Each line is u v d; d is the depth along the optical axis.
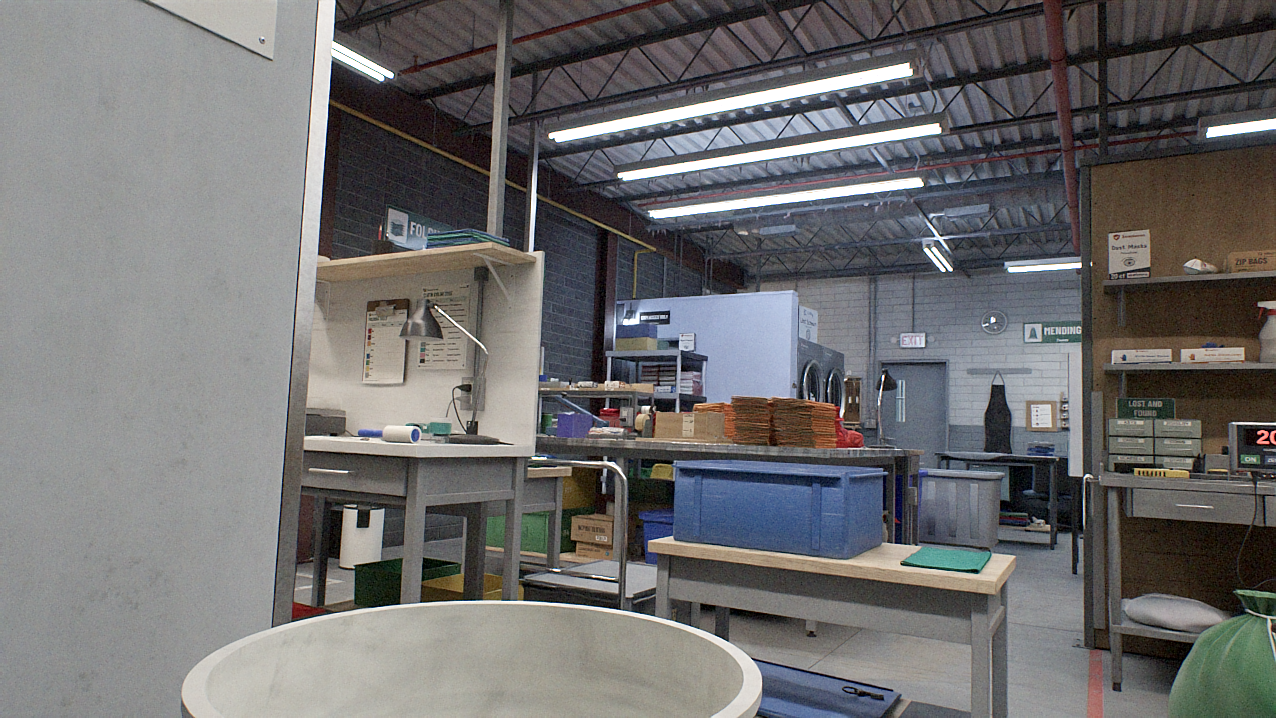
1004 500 9.455
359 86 5.825
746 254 9.597
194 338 0.621
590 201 8.471
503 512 3.005
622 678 0.559
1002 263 9.561
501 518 4.920
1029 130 6.601
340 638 0.527
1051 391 9.876
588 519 4.614
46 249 0.534
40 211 0.531
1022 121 5.388
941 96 5.976
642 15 5.021
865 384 11.046
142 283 0.588
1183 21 4.799
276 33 0.686
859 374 11.100
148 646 0.589
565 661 0.577
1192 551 3.671
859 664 3.412
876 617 2.156
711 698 0.493
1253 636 1.819
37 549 0.528
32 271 0.527
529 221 5.643
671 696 0.529
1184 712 1.880
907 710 2.415
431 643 0.568
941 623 2.072
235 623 0.649
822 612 2.231
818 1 4.647
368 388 3.059
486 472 2.497
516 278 2.735
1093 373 3.936
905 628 2.116
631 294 9.414
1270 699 1.717
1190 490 3.077
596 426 4.998
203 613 0.626
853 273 10.445
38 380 0.530
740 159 5.717
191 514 0.618
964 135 6.760
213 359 0.634
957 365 10.459
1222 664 1.821
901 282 10.923
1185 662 1.982
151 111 0.595
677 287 10.447
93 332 0.559
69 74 0.547
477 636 0.580
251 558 0.661
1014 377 10.102
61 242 0.542
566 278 8.265
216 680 0.415
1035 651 3.744
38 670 0.528
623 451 4.487
